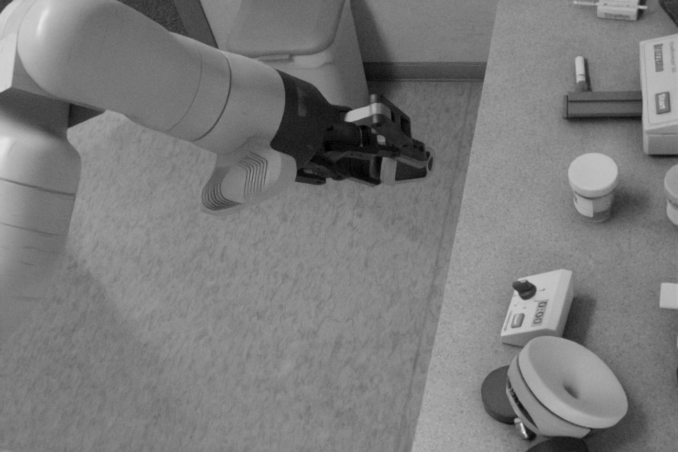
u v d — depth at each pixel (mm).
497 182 1247
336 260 2390
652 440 975
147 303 2437
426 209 2430
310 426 2109
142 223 2621
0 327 600
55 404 2297
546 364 959
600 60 1348
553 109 1307
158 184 2704
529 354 943
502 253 1174
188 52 649
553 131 1282
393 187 2501
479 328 1113
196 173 2698
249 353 2270
